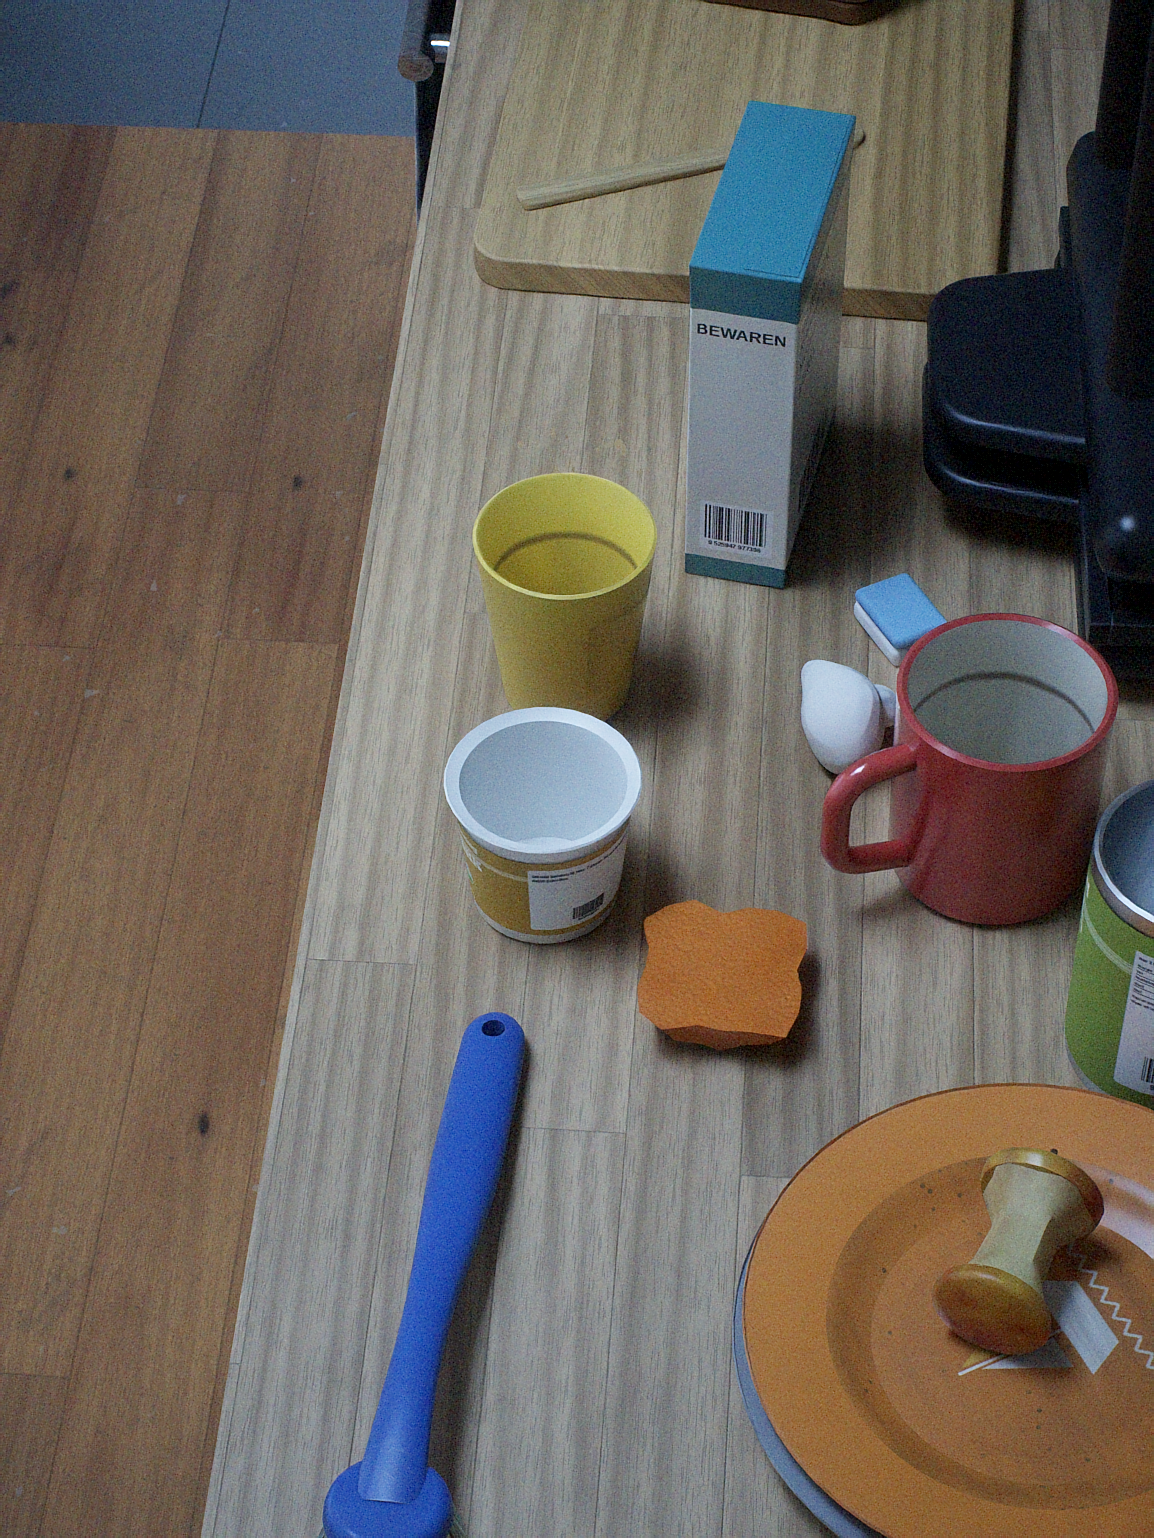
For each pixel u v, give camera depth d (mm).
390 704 1389
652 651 1408
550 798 1322
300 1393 1167
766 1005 1255
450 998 1284
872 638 1409
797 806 1349
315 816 2586
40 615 2736
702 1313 1188
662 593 1432
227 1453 1151
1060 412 1398
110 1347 2265
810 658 1405
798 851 1333
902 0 1691
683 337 1544
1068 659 1289
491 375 1527
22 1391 2242
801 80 1646
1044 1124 1210
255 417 2897
